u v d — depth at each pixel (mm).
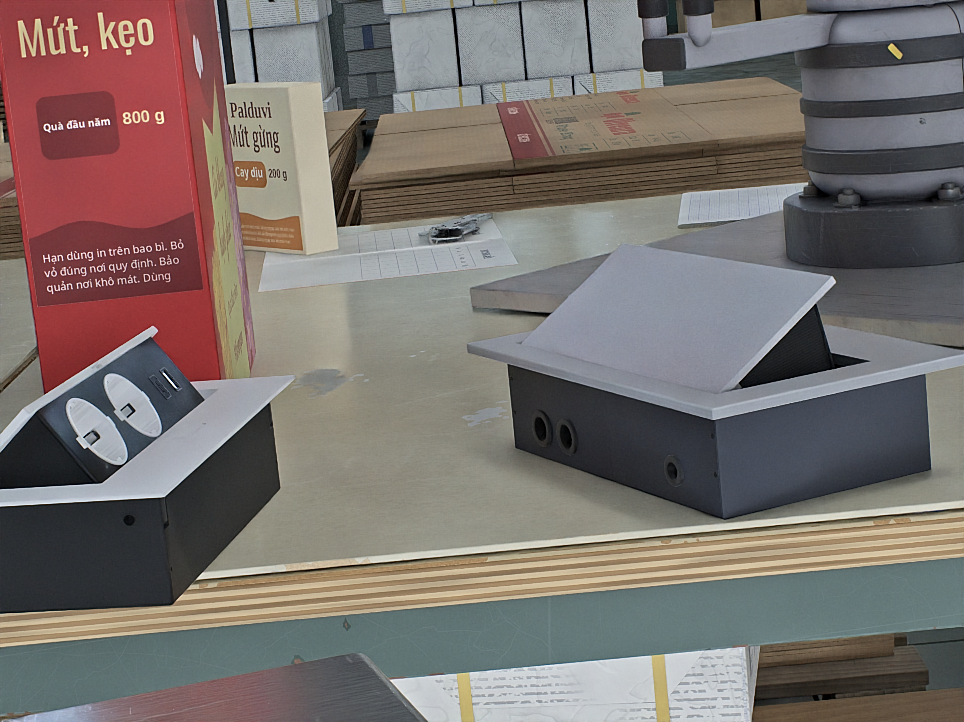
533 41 8762
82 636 1155
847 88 1738
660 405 1158
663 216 2291
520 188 2655
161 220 1387
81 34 1363
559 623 1193
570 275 1846
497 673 2122
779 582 1188
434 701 2139
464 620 1192
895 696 2523
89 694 1201
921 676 2711
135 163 1380
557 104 3350
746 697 2094
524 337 1351
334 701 817
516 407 1340
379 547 1165
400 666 1197
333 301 1964
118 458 1143
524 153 2703
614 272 1334
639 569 1147
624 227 2240
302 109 2240
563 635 1194
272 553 1174
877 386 1185
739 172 2658
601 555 1146
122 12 1362
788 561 1146
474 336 1732
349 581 1149
